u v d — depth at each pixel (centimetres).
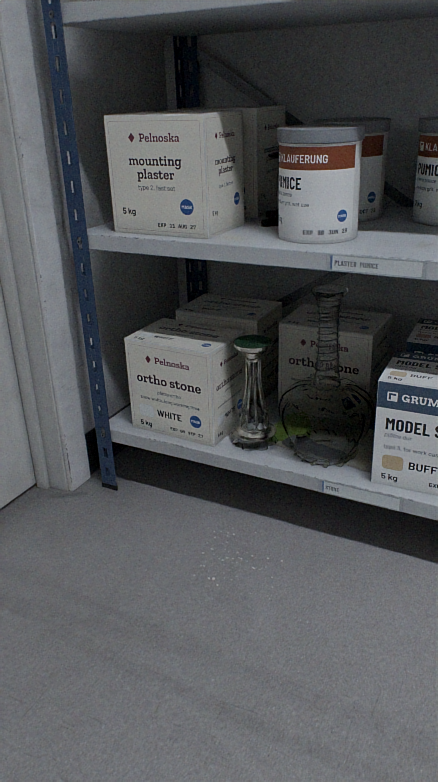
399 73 129.9
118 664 101.5
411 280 144.5
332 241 107.4
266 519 134.0
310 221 106.2
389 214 129.2
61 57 110.1
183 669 100.2
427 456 111.0
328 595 113.5
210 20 111.6
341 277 151.7
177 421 133.3
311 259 104.0
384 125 117.7
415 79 129.0
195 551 125.5
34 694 97.0
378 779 83.3
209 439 130.8
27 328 131.7
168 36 148.6
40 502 142.4
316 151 101.6
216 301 152.1
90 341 144.2
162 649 103.9
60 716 93.4
